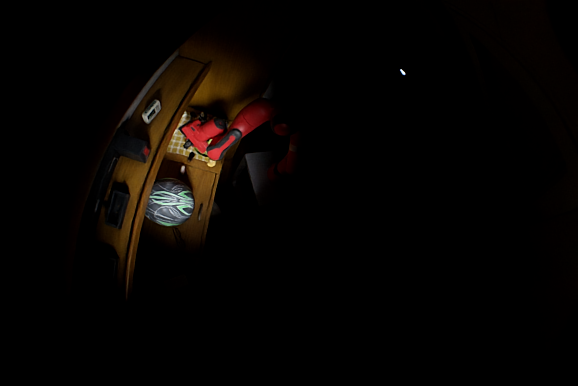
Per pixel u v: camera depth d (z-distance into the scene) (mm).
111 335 214
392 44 1234
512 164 385
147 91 554
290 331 1521
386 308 1078
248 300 1471
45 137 96
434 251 1208
